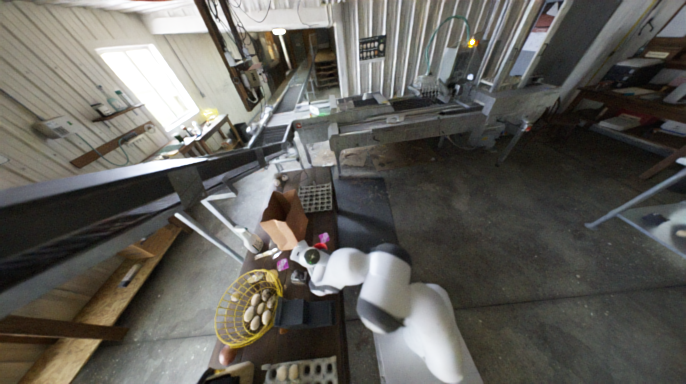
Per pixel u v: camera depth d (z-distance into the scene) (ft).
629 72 7.100
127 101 6.926
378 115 8.221
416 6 8.597
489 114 6.615
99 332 4.597
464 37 9.591
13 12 4.864
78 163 5.591
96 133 6.164
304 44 41.098
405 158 9.692
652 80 7.499
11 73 4.707
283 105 10.673
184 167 2.249
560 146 8.348
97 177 1.687
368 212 7.246
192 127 10.387
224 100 13.740
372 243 6.204
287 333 2.732
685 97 5.877
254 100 6.543
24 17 5.040
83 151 5.811
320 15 8.539
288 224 3.089
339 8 8.404
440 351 1.555
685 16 6.561
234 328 2.871
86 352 4.424
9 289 1.025
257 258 3.751
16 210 1.068
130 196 1.661
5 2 4.768
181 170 2.210
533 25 9.427
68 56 5.755
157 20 8.282
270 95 24.320
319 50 39.058
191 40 11.267
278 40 34.644
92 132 6.098
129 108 6.885
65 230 1.254
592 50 9.064
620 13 8.055
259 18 8.469
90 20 6.473
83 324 4.353
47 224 1.183
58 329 3.988
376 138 7.691
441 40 9.616
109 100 6.402
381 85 10.991
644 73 7.021
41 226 1.159
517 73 10.451
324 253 2.501
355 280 1.511
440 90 7.852
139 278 5.759
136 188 1.717
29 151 4.813
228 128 13.807
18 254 1.062
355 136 7.551
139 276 5.813
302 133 8.659
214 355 2.649
